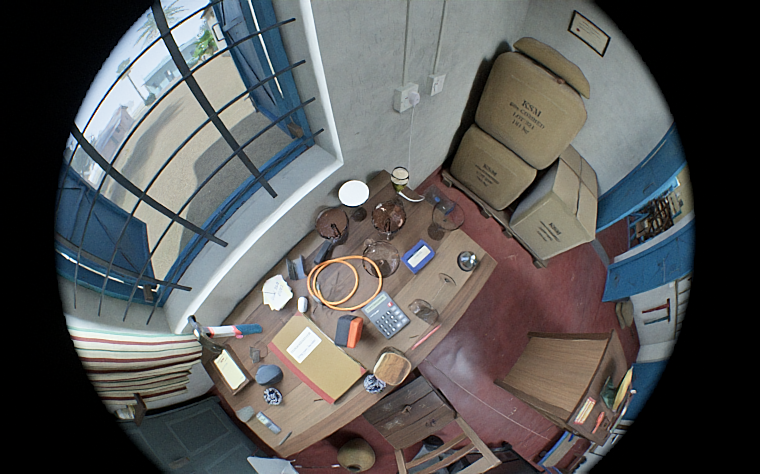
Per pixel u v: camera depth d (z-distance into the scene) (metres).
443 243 0.743
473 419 0.979
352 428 1.008
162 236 0.306
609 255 1.384
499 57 0.596
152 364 0.224
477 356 1.199
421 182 1.587
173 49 0.086
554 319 1.228
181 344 0.392
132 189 0.180
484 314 1.316
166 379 0.290
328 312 0.660
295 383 0.558
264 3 0.164
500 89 0.746
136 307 0.306
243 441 0.734
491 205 1.491
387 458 0.869
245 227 0.577
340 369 0.560
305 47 0.284
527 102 0.680
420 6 0.278
